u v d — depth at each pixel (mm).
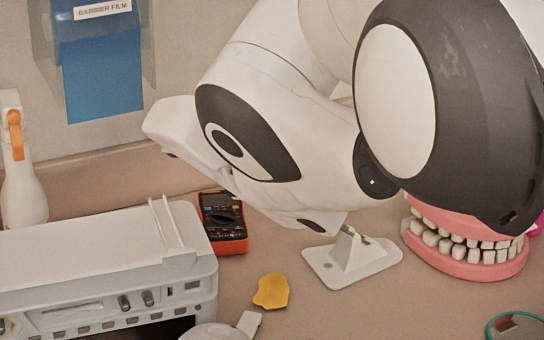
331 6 575
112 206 1473
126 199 1477
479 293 1303
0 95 1219
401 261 1366
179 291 1040
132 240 1066
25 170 1264
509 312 1254
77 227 1079
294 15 813
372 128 437
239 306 1288
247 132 791
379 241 1399
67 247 1054
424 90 406
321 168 800
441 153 407
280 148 799
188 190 1513
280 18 814
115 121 1431
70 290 1004
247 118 787
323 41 598
